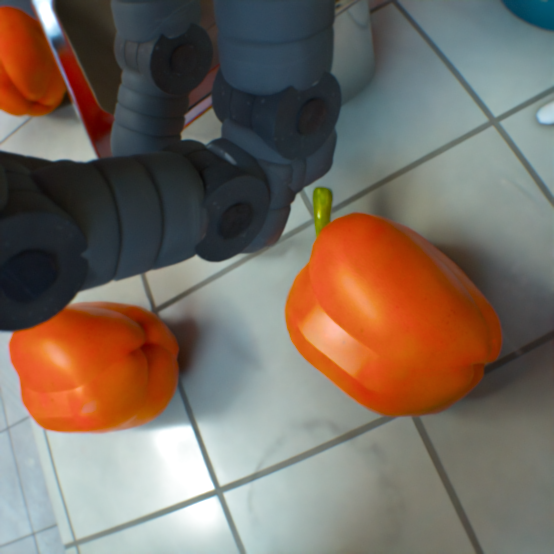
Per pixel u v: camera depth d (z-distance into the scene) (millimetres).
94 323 217
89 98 204
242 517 236
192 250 75
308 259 258
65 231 56
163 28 88
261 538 230
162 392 231
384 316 162
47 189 57
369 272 167
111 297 299
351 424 229
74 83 211
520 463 198
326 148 85
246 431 247
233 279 271
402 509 211
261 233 86
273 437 241
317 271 180
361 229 175
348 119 269
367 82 253
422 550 203
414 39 267
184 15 89
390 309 162
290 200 88
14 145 377
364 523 215
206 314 272
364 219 179
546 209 219
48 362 210
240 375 256
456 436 211
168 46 91
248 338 259
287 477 234
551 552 184
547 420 198
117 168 64
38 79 312
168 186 67
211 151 79
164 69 94
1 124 393
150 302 287
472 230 230
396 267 164
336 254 175
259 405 248
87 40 251
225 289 271
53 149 355
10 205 51
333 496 224
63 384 210
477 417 210
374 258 168
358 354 169
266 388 249
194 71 99
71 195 58
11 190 54
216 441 251
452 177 240
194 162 76
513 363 209
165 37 90
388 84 266
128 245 64
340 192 260
